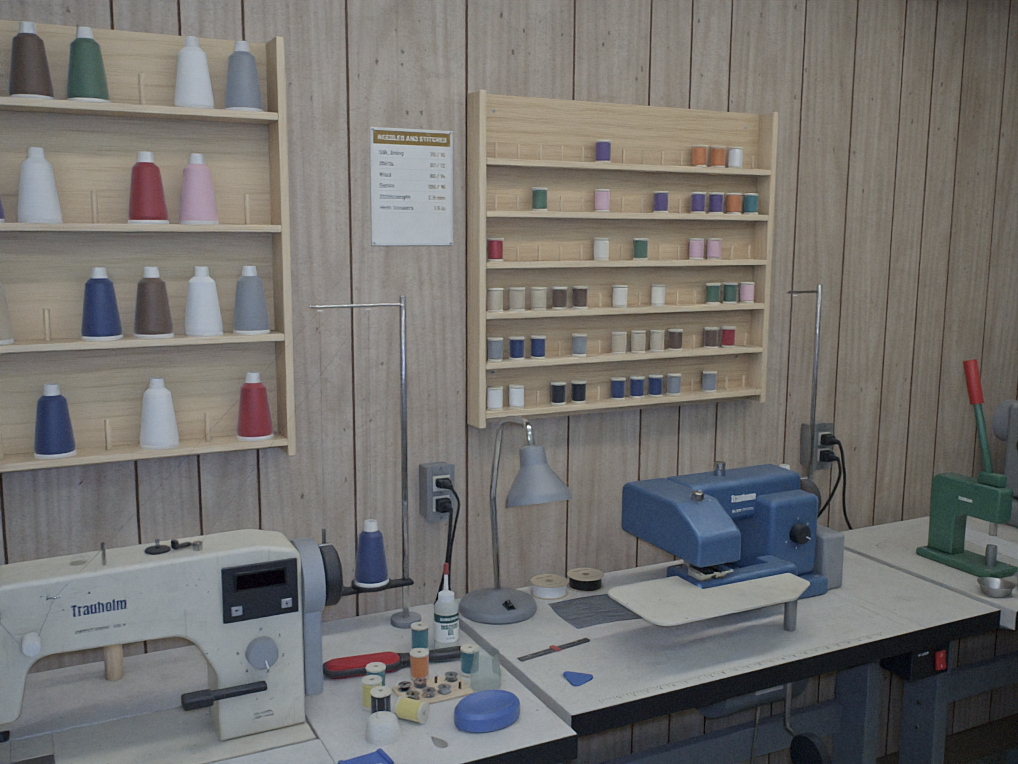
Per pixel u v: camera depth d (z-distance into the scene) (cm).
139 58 154.4
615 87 194.8
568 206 192.4
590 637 172.7
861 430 238.5
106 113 150.1
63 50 149.6
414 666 155.0
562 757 139.0
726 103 207.3
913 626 178.3
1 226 142.5
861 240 229.9
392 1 172.4
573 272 195.0
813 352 215.9
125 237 157.1
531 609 181.6
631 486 186.1
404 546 175.9
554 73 188.4
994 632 272.4
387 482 184.6
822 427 226.2
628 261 195.1
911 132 232.2
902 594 194.2
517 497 163.4
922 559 215.1
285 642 138.6
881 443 242.2
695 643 170.4
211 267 163.7
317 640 140.8
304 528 178.6
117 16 153.3
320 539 180.2
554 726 141.5
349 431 179.9
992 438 260.6
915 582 200.9
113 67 153.0
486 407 190.4
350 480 181.3
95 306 150.9
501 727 140.2
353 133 172.5
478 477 193.2
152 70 155.5
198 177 155.1
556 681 155.7
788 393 226.3
